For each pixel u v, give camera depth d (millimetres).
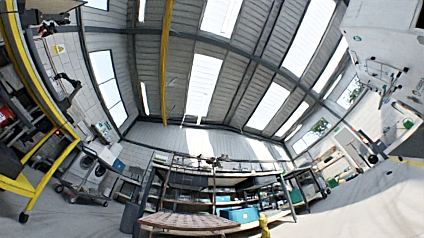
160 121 4699
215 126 5750
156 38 2387
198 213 2005
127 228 454
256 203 2580
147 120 4493
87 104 1419
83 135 1371
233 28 2523
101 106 1950
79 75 980
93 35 904
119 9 1093
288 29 2228
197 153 4193
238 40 2878
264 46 2985
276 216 775
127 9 1325
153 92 3910
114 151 2432
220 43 2620
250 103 4967
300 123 5189
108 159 1058
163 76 2293
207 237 755
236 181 1353
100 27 934
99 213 492
